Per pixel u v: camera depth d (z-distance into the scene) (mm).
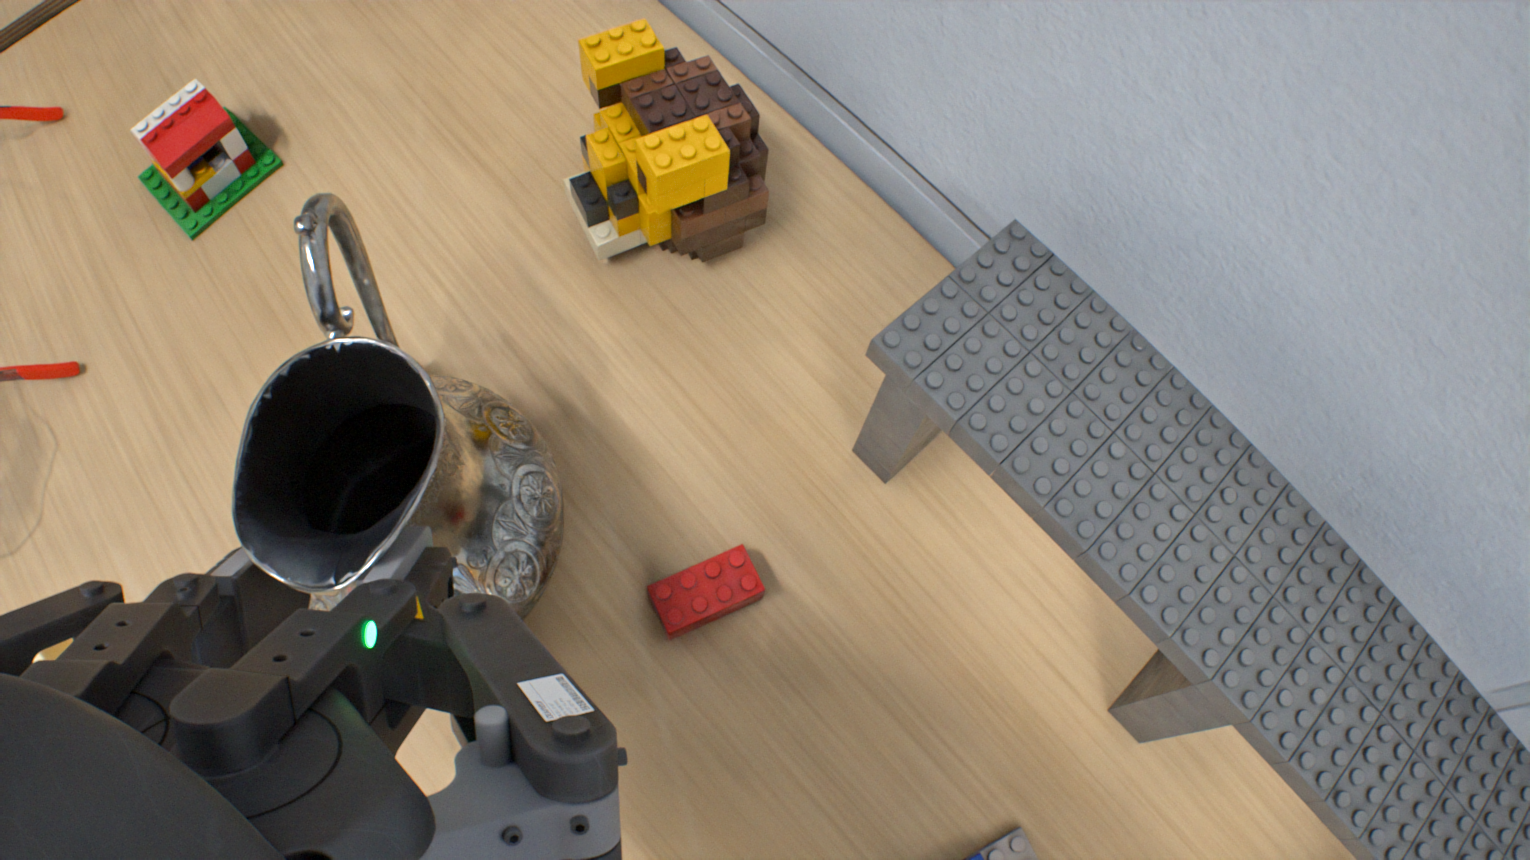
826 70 332
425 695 159
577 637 284
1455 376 196
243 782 103
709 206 296
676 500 303
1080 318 259
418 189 341
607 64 284
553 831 117
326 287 205
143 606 137
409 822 103
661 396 316
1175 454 247
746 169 301
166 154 301
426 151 348
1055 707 285
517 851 114
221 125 311
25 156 339
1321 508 263
